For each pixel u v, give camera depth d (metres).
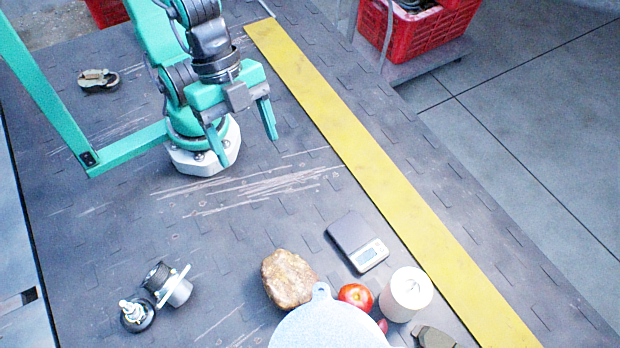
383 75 1.973
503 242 0.882
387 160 0.952
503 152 1.906
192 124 0.816
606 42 2.364
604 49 2.329
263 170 0.932
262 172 0.931
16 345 0.717
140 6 0.694
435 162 0.991
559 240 1.672
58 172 0.913
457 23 2.007
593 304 1.533
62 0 2.411
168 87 0.738
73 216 0.856
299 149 0.968
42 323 0.739
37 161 0.927
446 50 2.087
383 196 0.900
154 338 0.733
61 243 0.823
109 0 2.084
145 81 1.071
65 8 2.372
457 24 2.015
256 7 1.252
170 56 0.737
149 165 0.931
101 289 0.776
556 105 2.079
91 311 0.754
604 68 2.243
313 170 0.938
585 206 1.763
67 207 0.867
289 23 1.220
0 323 0.736
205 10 0.508
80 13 2.351
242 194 0.898
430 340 0.728
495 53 2.277
